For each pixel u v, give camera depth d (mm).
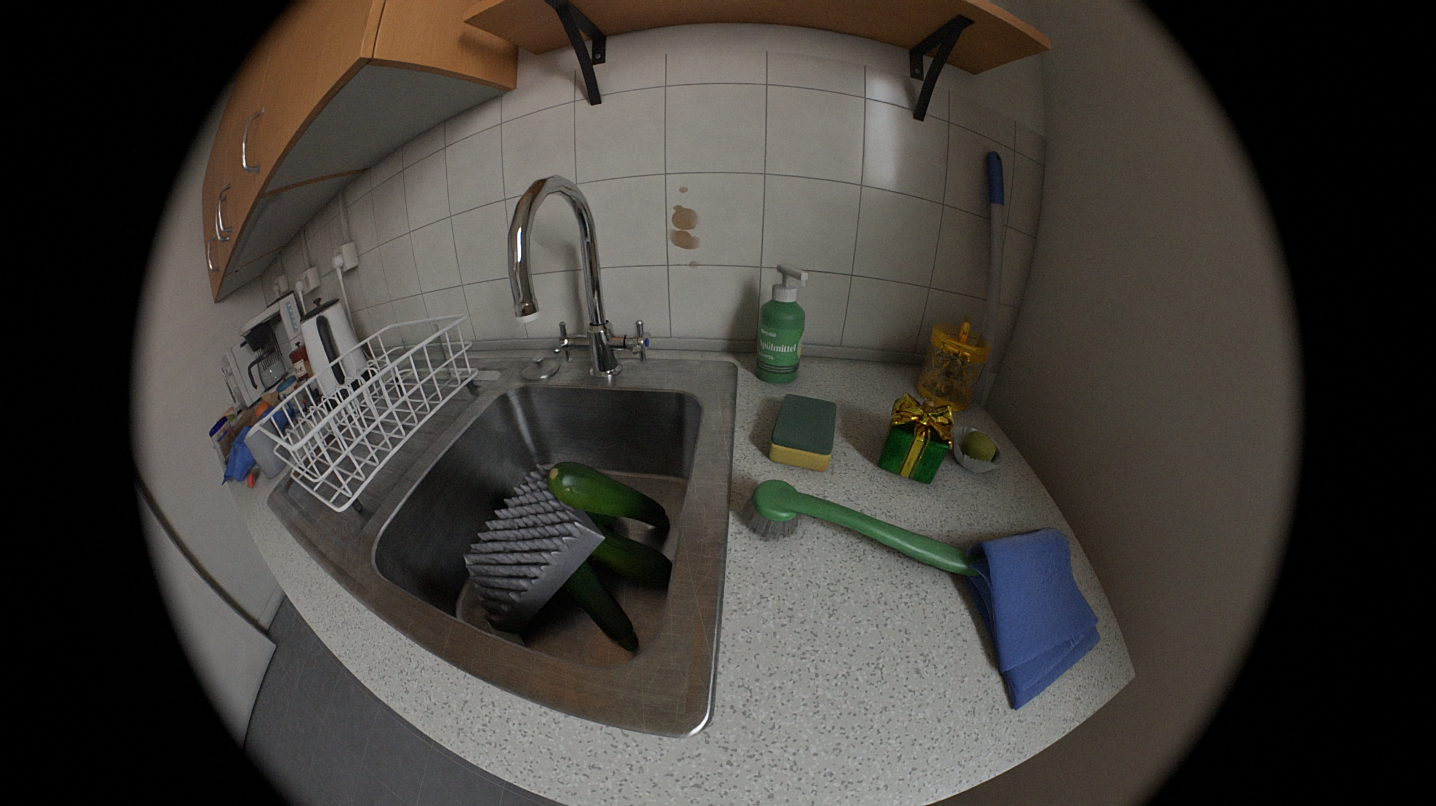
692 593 228
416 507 287
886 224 443
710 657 185
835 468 346
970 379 405
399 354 635
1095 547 255
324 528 204
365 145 253
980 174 360
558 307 564
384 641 138
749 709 155
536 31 225
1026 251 412
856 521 244
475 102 324
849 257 482
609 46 306
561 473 324
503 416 475
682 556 256
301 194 228
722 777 115
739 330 570
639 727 140
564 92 346
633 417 501
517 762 102
